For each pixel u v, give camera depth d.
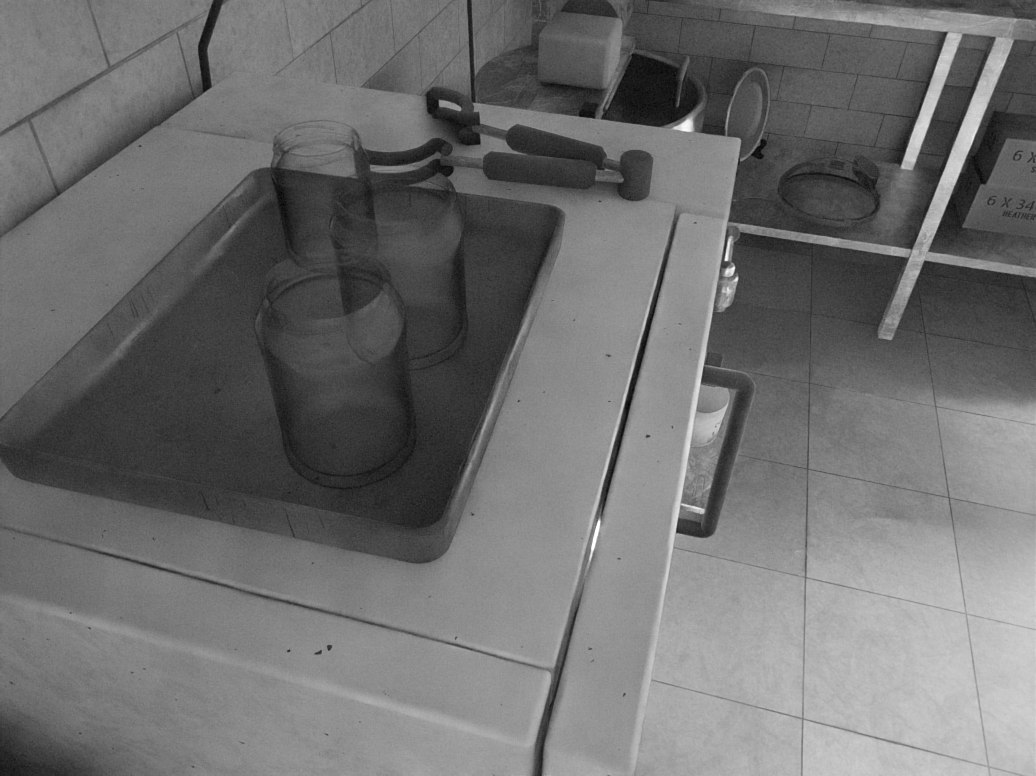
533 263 0.575
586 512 0.418
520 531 0.408
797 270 2.450
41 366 0.493
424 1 1.340
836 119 2.377
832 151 2.439
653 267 0.583
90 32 0.673
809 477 1.840
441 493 0.419
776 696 1.455
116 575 0.385
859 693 1.462
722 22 2.291
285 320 0.522
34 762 0.537
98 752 0.487
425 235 0.599
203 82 0.807
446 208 0.604
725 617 1.571
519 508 0.419
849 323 2.263
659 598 0.386
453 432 0.451
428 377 0.484
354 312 0.529
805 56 2.290
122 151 0.698
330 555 0.395
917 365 2.135
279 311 0.529
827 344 2.193
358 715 0.354
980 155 2.106
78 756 0.503
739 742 1.392
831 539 1.713
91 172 0.670
